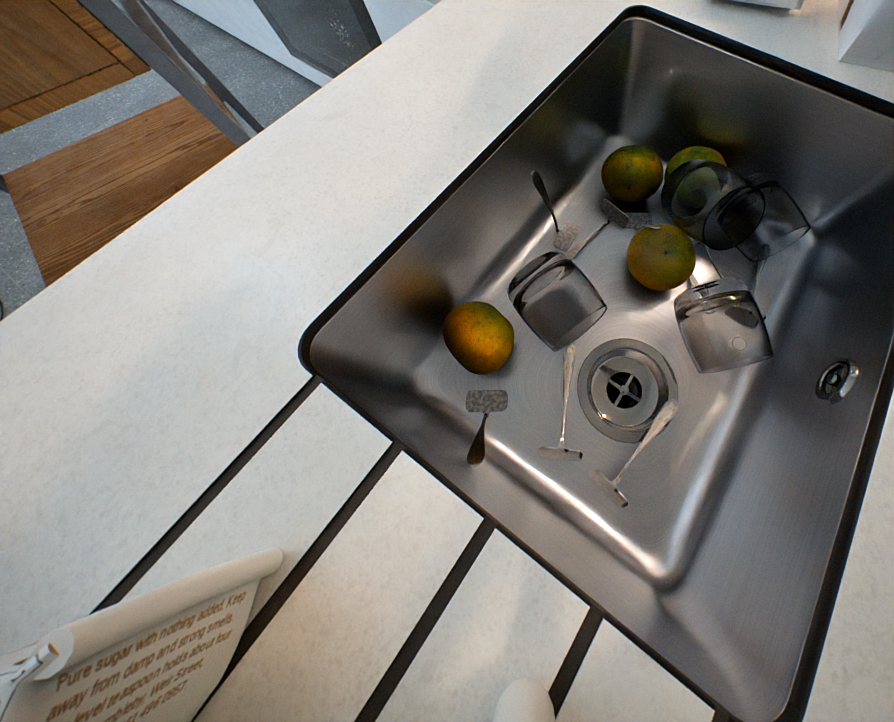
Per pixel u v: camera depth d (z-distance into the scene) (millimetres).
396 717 170
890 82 355
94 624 115
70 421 219
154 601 132
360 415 223
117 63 466
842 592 191
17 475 207
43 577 188
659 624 242
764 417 364
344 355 292
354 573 191
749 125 440
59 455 211
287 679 174
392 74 348
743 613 243
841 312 346
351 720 169
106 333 241
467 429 394
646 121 521
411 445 240
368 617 184
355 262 266
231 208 283
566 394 408
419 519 202
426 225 300
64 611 183
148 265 262
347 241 273
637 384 454
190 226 276
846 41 359
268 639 180
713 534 328
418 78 347
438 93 339
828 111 381
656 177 470
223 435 217
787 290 470
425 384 414
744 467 345
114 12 437
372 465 212
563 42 372
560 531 293
